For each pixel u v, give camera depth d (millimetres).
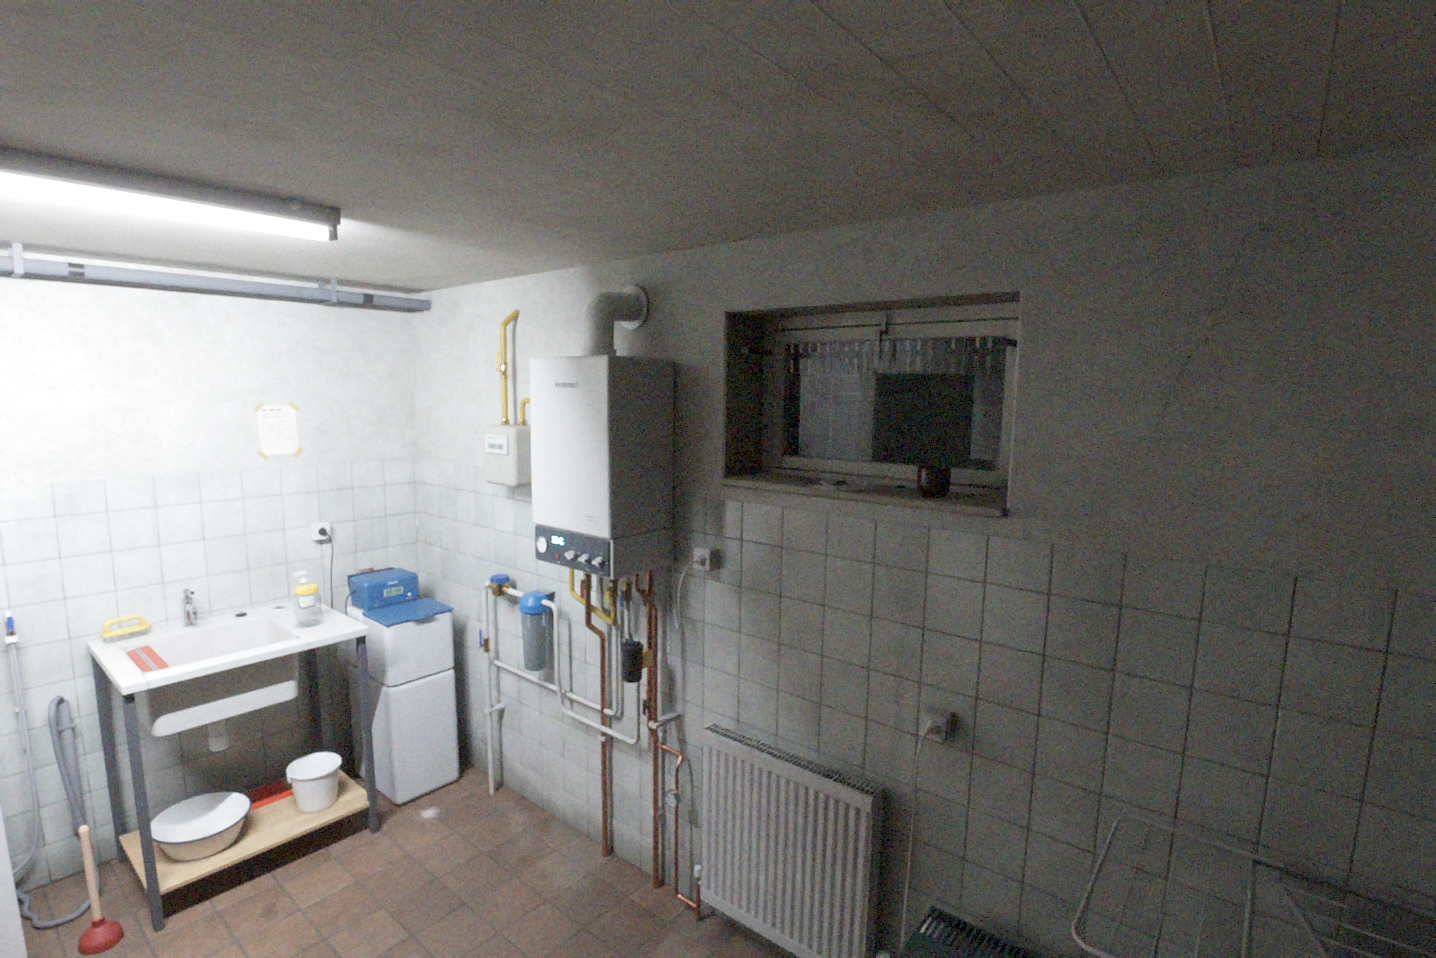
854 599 1989
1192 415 1437
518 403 2908
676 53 943
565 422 2259
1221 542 1424
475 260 2486
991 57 934
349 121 1187
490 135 1257
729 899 2272
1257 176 1328
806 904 2073
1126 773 1577
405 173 1480
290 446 3024
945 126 1185
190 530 2763
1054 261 1577
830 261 1937
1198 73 955
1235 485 1400
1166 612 1500
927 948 1656
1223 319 1387
